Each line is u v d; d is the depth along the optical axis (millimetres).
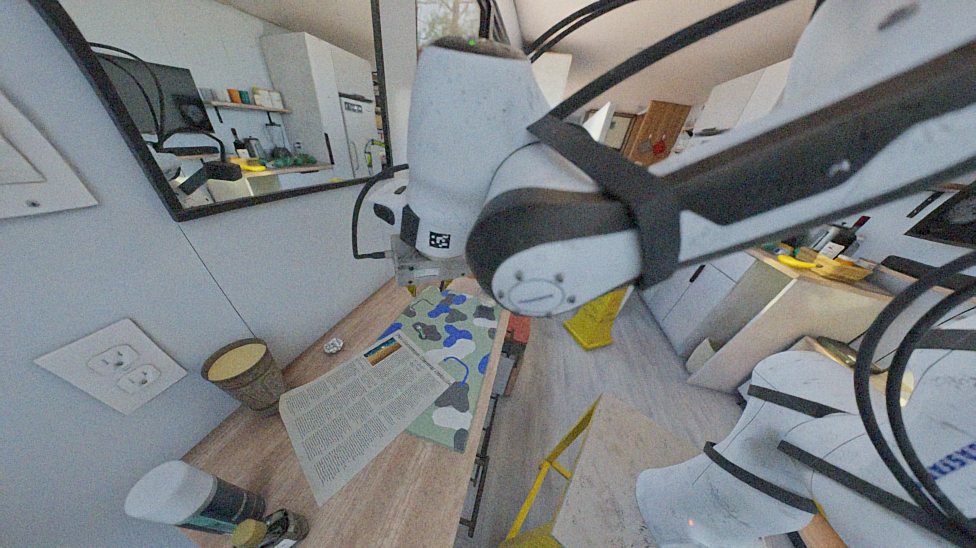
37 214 157
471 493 876
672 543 321
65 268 176
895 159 63
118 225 203
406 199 211
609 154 104
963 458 123
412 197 201
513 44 1573
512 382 1159
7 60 135
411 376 456
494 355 527
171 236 246
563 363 1496
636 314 2065
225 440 321
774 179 74
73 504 200
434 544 260
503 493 885
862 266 951
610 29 1481
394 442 353
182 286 266
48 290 169
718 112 1625
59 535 194
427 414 396
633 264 109
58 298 175
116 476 229
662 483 367
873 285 936
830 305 930
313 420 365
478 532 778
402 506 288
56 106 153
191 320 282
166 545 284
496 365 503
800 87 99
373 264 653
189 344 285
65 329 182
